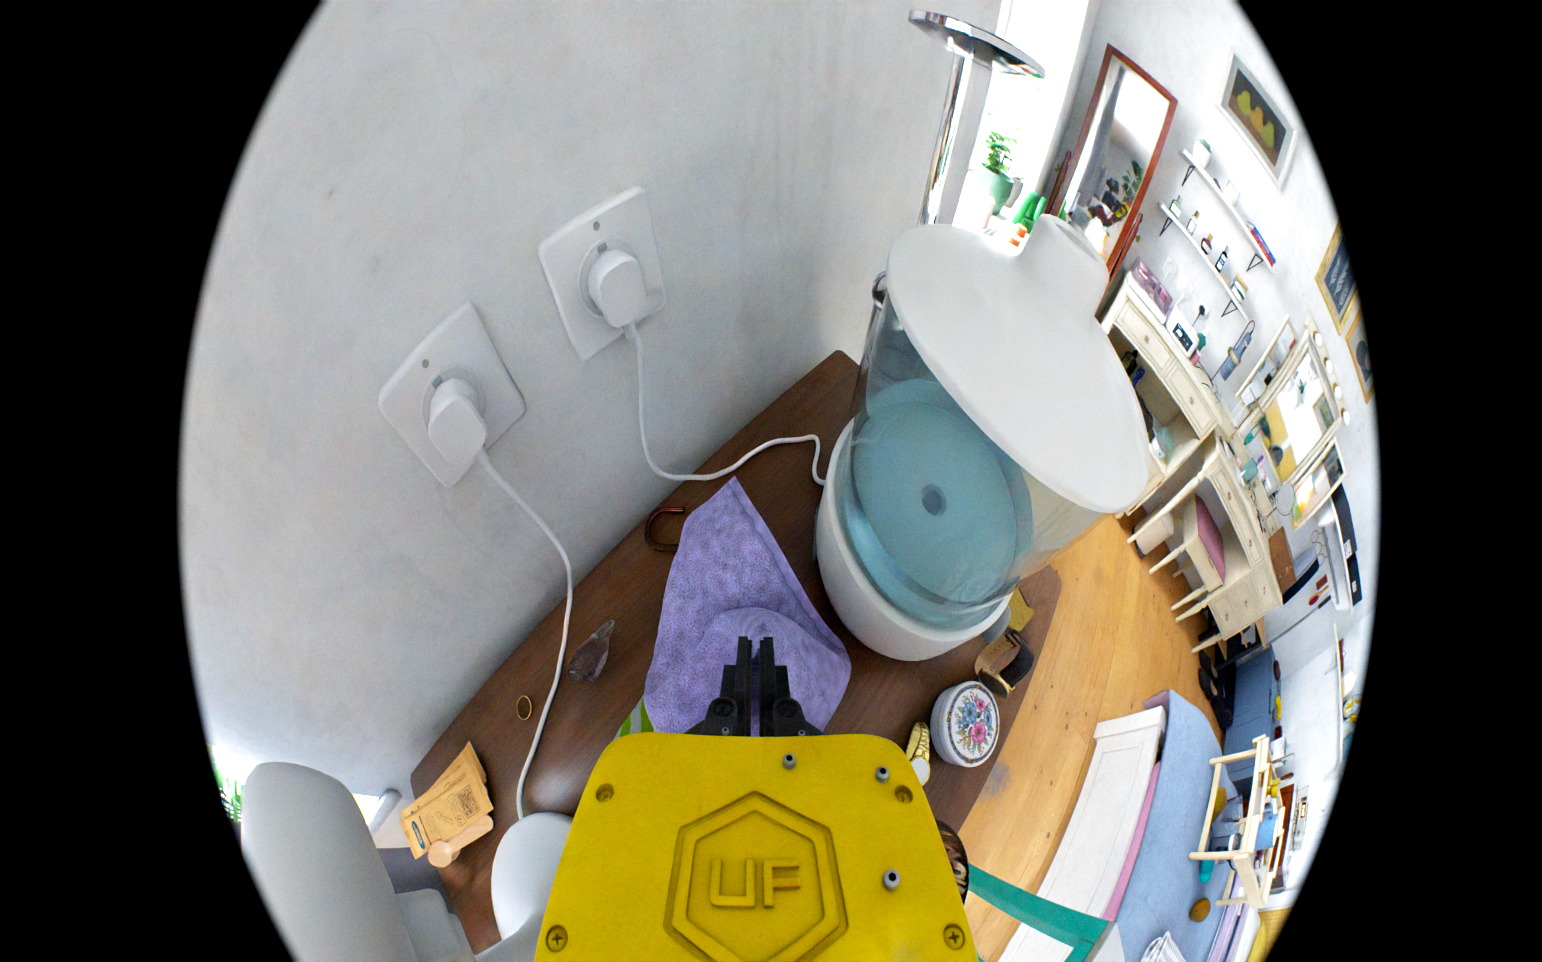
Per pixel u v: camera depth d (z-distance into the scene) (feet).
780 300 1.170
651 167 0.576
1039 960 1.471
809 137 0.800
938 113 1.079
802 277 1.181
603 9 0.289
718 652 0.790
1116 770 2.260
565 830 0.663
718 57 0.495
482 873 0.567
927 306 0.386
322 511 0.267
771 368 1.376
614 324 0.641
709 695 0.760
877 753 0.284
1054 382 0.315
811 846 0.204
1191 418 2.521
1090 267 0.278
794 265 1.110
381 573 0.456
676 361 0.975
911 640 0.721
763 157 0.752
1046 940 1.593
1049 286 0.331
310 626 0.254
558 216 0.494
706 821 0.218
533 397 0.667
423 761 0.667
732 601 0.870
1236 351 1.706
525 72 0.278
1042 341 0.330
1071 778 2.809
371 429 0.345
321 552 0.278
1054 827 2.580
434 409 0.418
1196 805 0.985
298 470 0.190
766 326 1.198
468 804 0.627
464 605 0.740
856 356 1.944
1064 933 0.657
